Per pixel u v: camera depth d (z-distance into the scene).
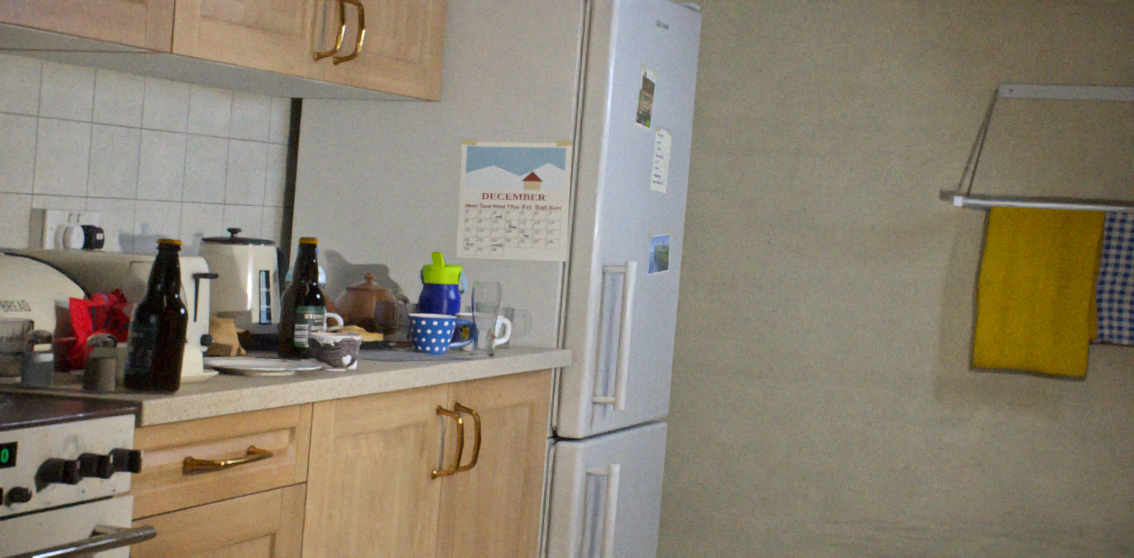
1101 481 4.512
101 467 2.261
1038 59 4.547
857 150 4.674
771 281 4.739
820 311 4.703
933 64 4.619
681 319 4.806
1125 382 4.494
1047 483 4.548
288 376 2.828
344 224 3.920
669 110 4.103
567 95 3.779
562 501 3.788
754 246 4.751
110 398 2.391
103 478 2.260
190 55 2.976
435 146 3.861
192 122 3.644
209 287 3.053
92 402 2.378
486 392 3.472
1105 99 4.490
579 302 3.775
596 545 3.912
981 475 4.593
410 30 3.685
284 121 3.967
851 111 4.678
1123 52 4.490
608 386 3.894
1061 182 4.534
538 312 3.800
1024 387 4.562
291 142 4.002
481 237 3.833
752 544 4.757
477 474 3.469
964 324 4.602
